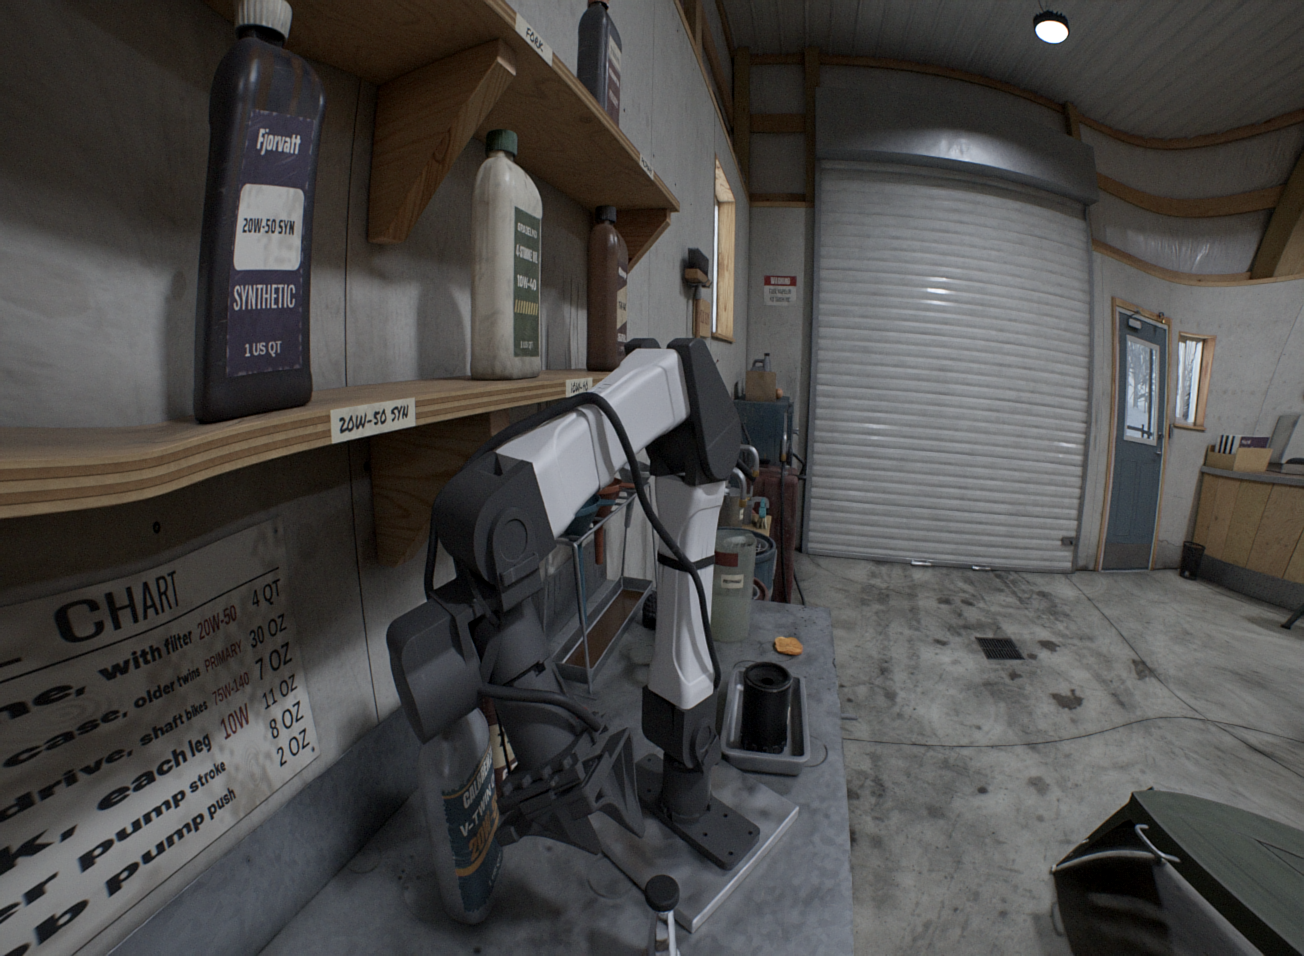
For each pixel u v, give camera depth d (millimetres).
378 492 567
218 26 269
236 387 245
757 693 731
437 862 449
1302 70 2761
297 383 297
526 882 533
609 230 891
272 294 267
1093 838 1083
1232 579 3083
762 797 655
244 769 345
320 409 285
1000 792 1847
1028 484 4131
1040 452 4071
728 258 3619
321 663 490
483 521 344
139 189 236
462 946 436
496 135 554
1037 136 3422
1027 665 2765
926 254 4168
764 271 4588
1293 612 2750
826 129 3945
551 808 347
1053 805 1650
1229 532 3132
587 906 512
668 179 1811
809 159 4363
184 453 173
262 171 237
